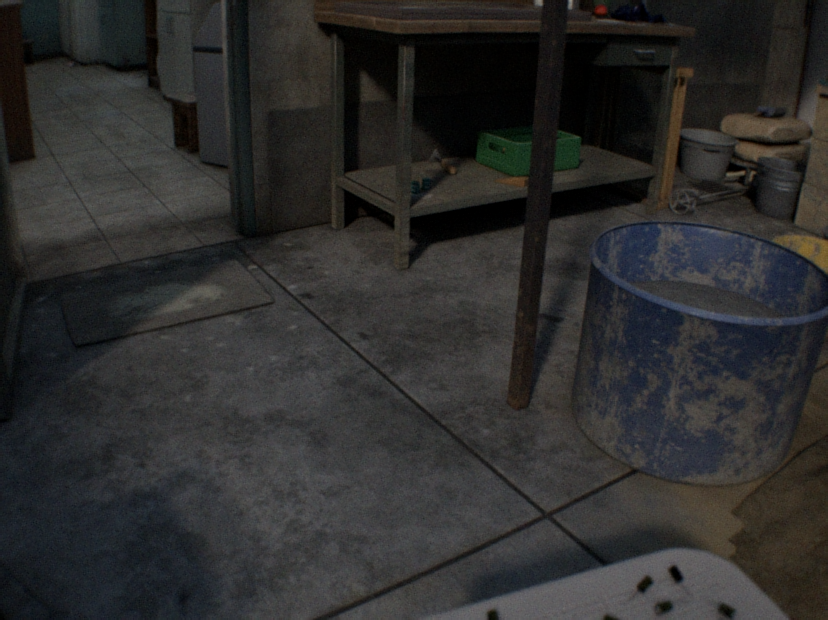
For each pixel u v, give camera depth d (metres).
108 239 2.830
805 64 5.025
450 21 2.277
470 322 2.273
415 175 2.913
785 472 1.585
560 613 0.880
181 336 2.133
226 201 3.276
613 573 0.934
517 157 2.884
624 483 1.591
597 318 1.638
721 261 1.908
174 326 2.188
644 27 2.759
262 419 1.773
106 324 2.166
